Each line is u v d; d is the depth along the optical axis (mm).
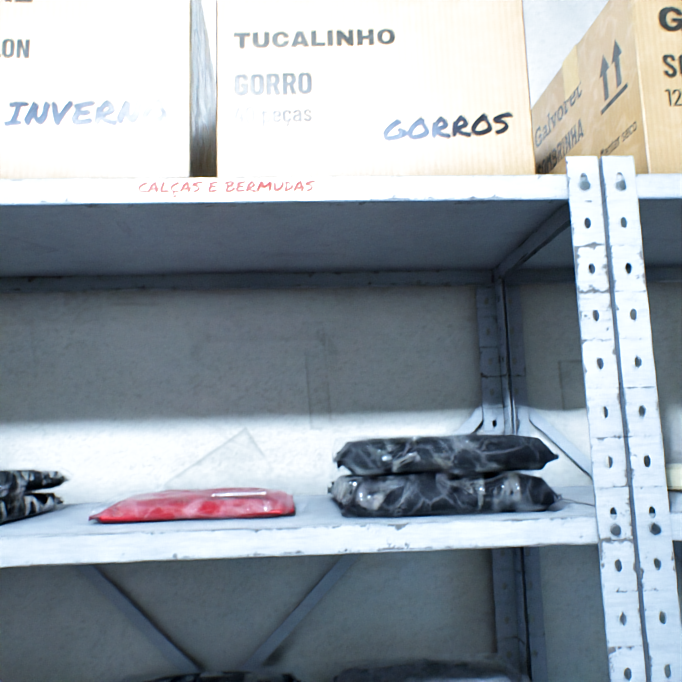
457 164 748
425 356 1104
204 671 1012
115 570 1028
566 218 805
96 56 743
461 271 1110
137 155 730
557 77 995
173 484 1052
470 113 757
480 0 778
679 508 706
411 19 775
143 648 1013
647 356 694
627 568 660
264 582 1036
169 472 1054
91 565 1017
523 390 1087
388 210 815
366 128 754
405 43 770
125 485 1048
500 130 754
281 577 1039
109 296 1092
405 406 1089
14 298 1083
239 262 1027
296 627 1029
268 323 1098
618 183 718
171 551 642
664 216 869
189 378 1078
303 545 649
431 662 929
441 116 757
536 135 1083
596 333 695
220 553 644
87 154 725
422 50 769
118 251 951
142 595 1024
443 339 1110
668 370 1121
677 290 1144
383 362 1098
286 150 751
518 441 721
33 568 1022
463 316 1117
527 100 759
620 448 678
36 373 1067
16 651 1003
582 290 701
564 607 1054
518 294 1111
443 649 1035
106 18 751
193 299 1098
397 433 1082
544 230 878
